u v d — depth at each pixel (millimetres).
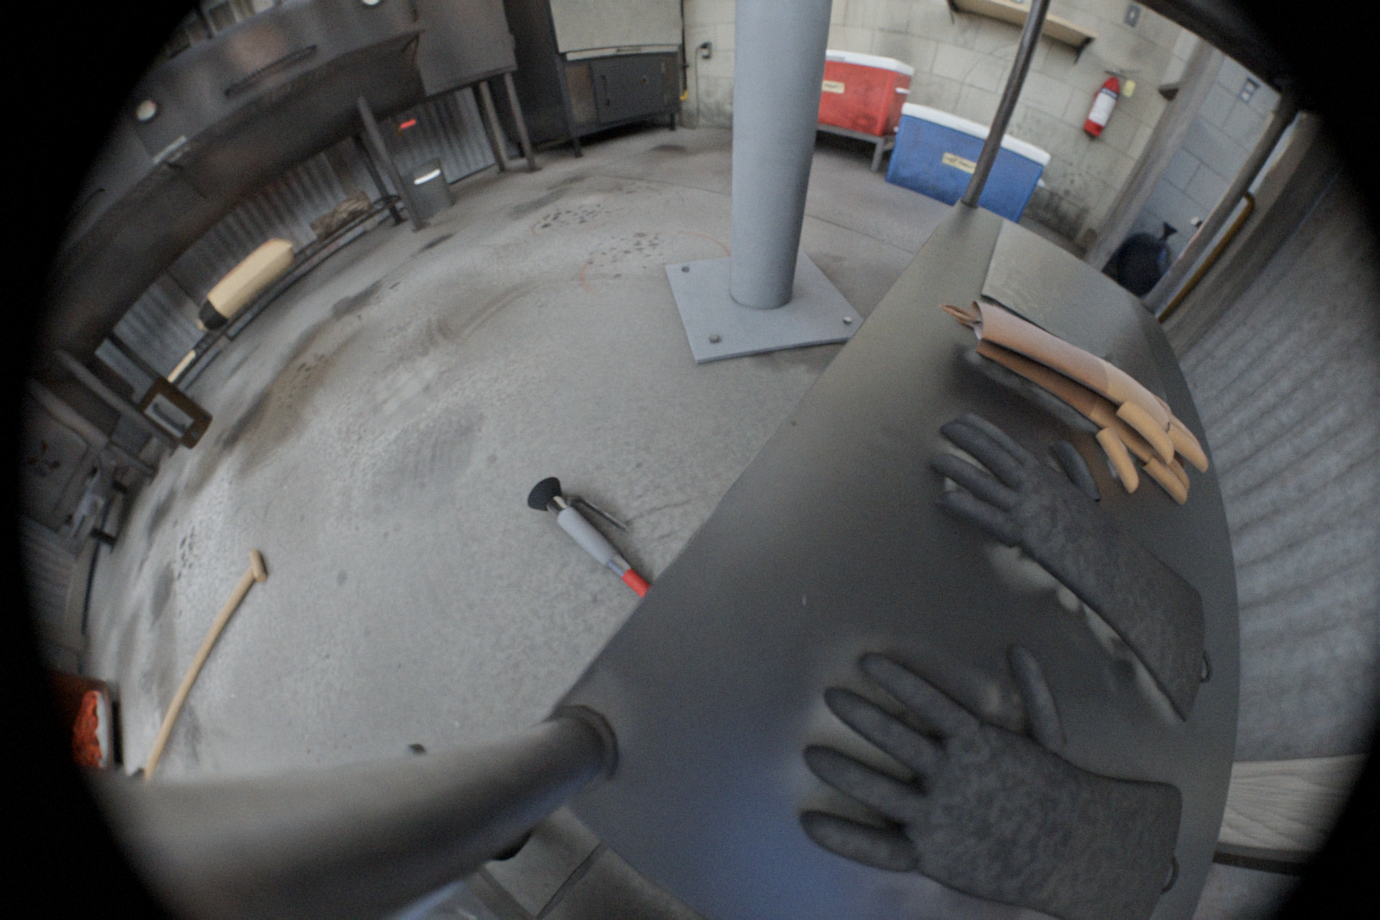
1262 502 232
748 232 606
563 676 403
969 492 249
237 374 843
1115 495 252
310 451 592
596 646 424
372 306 921
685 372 666
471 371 691
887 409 297
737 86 396
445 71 885
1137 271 1008
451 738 349
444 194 1369
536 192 1381
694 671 196
